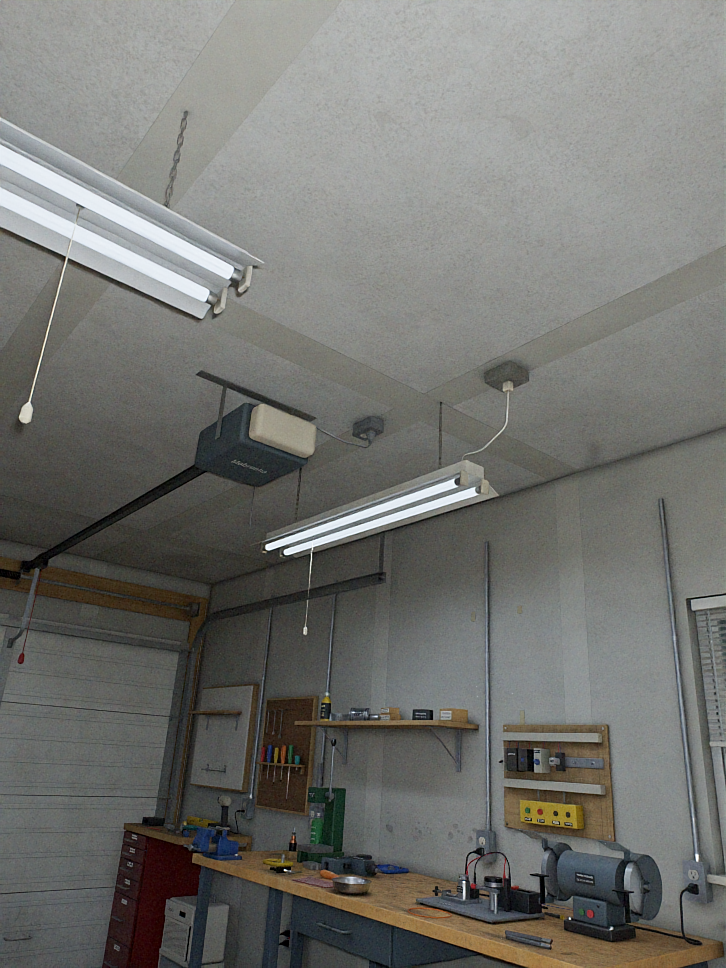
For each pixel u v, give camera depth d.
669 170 1.529
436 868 3.092
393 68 1.341
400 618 3.724
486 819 2.937
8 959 4.055
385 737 3.565
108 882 4.492
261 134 1.501
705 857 2.273
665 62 1.299
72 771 4.515
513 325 2.094
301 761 4.004
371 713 3.694
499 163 1.537
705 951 2.094
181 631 5.295
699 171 1.527
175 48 1.328
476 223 1.710
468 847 2.992
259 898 3.996
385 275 1.912
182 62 1.354
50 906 4.254
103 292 2.054
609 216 1.664
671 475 2.737
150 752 4.862
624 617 2.726
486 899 2.538
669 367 2.259
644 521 2.773
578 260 1.813
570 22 1.240
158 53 1.340
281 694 4.384
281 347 2.276
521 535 3.239
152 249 1.360
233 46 1.317
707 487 2.611
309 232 1.772
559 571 3.020
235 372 2.444
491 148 1.501
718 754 2.386
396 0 1.221
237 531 4.191
